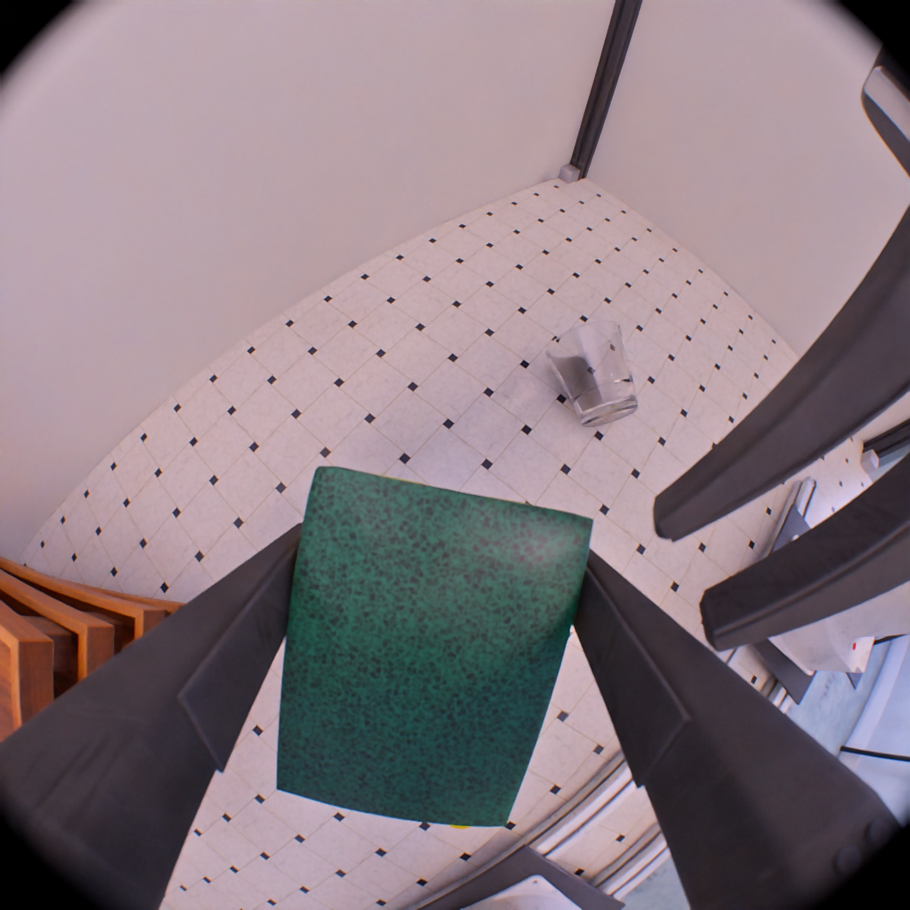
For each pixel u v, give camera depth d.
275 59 0.186
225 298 0.360
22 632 0.097
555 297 0.475
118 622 0.192
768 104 0.263
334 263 0.441
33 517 0.293
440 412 0.403
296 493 0.362
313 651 0.080
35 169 0.110
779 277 0.439
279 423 0.388
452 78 0.307
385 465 0.378
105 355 0.281
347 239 0.424
